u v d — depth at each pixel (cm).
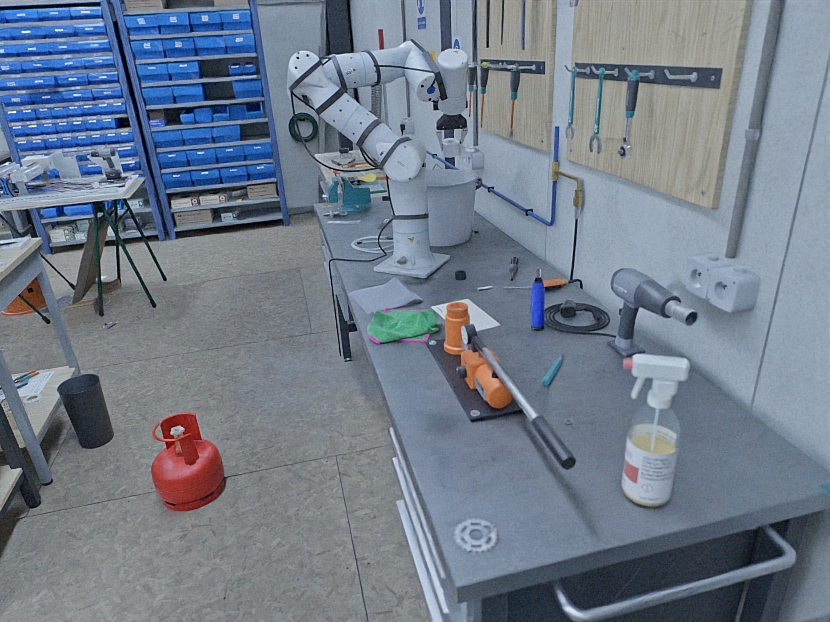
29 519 226.0
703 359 136.4
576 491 100.6
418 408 125.9
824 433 107.0
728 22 112.1
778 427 117.4
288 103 575.8
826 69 96.1
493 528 93.5
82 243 564.6
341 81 183.8
